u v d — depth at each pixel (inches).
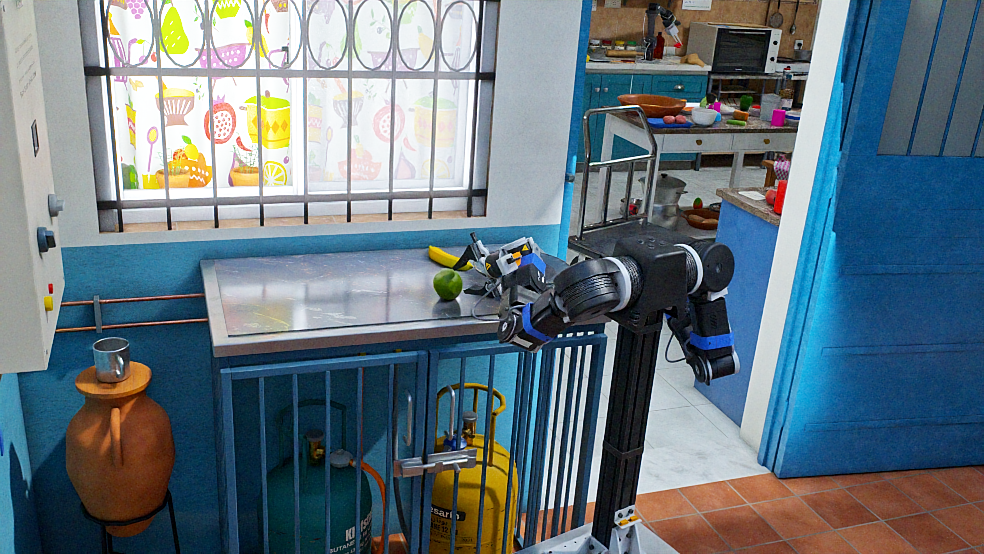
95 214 85.22
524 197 99.97
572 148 99.76
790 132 211.13
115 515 81.82
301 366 75.56
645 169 293.71
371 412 103.42
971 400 129.79
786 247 125.12
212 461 98.86
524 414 106.50
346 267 90.49
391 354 78.56
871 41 105.95
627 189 191.58
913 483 129.47
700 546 112.65
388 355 78.34
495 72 93.71
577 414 91.78
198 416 96.34
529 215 101.01
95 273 87.22
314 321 77.92
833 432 126.72
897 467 131.69
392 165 93.50
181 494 99.05
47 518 94.76
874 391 125.48
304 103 88.12
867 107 108.84
